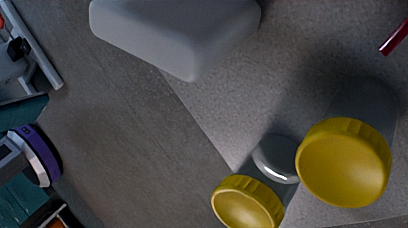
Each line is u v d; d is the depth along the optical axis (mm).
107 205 2736
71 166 2732
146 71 1543
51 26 1794
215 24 157
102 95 1859
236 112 245
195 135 1594
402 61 157
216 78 238
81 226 3624
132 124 1842
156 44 156
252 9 178
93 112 2018
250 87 226
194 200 1913
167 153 1803
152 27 152
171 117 1621
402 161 187
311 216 259
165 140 1749
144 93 1637
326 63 185
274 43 197
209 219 1940
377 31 158
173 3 168
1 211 2940
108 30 169
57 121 2410
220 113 254
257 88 223
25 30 1944
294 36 188
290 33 188
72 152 2552
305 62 193
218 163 1612
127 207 2512
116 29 166
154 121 1714
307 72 195
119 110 1841
